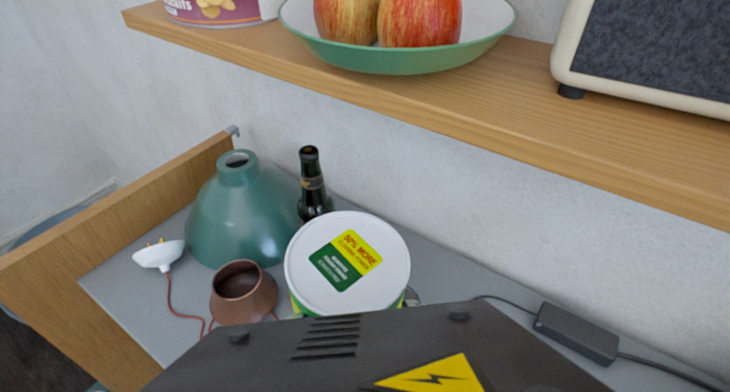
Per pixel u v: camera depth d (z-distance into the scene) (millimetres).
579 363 518
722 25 230
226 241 626
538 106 308
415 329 103
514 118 294
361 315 122
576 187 487
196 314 581
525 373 71
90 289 616
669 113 297
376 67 303
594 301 572
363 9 339
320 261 198
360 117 643
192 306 591
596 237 510
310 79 374
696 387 493
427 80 345
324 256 200
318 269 194
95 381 1281
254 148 908
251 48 408
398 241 209
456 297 599
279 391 74
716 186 232
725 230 234
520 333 92
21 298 570
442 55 291
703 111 265
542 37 412
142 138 1324
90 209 616
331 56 310
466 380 70
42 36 1339
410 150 619
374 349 92
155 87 1037
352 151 705
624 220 474
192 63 857
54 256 583
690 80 254
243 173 620
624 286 527
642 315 537
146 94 1098
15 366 1321
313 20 405
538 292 630
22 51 1397
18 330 1423
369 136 656
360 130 661
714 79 247
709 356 511
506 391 66
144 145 1352
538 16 403
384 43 327
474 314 111
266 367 87
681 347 529
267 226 635
